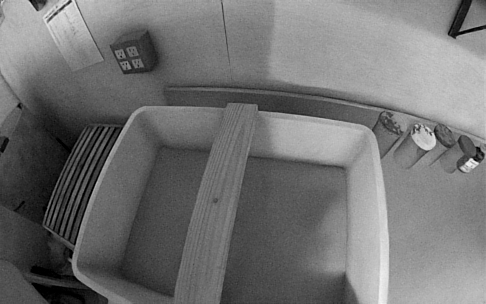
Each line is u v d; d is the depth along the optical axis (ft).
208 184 0.982
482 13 0.561
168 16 1.165
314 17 1.121
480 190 1.559
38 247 2.572
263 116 1.289
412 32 1.002
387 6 0.906
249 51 1.442
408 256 1.303
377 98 1.627
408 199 1.550
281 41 1.332
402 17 0.934
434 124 1.630
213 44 1.403
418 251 1.315
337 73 1.500
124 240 1.289
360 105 1.691
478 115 1.364
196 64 1.586
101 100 2.041
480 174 1.668
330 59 1.399
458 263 1.203
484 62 0.883
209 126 1.437
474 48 0.844
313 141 1.432
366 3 0.938
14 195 1.298
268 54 1.449
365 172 1.232
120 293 0.771
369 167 1.177
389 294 1.169
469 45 0.850
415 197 1.557
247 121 1.182
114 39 1.292
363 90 1.590
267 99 1.795
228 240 0.857
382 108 1.689
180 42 1.386
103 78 1.712
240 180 1.000
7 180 1.138
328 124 1.263
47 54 1.231
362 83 1.529
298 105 1.806
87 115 2.340
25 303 0.580
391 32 1.065
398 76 1.368
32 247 2.366
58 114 2.339
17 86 1.552
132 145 1.345
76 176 1.842
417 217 1.463
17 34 0.729
